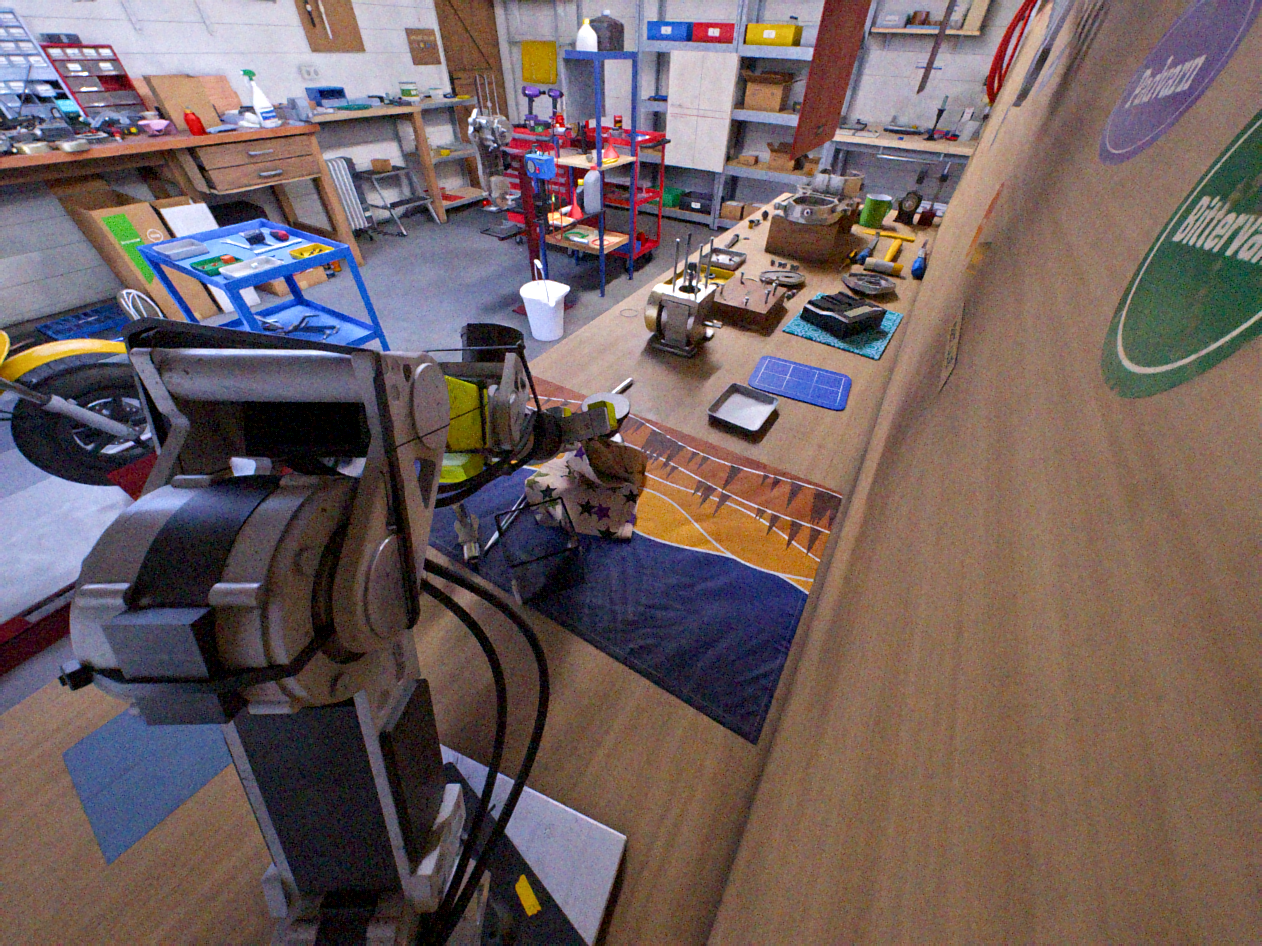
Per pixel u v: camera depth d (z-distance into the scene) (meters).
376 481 0.152
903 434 0.424
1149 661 0.073
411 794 0.192
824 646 0.361
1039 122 0.414
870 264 1.284
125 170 2.857
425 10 3.980
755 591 0.529
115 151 2.257
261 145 2.736
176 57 2.864
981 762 0.105
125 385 1.439
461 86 4.589
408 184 4.418
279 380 0.150
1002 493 0.155
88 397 1.384
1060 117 0.330
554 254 3.854
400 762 0.182
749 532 0.593
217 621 0.121
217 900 0.330
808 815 0.216
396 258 3.679
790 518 0.612
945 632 0.153
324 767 0.175
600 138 2.597
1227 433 0.077
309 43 3.382
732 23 3.509
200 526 0.129
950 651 0.144
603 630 0.489
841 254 1.396
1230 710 0.059
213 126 2.684
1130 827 0.065
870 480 0.519
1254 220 0.091
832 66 0.536
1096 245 0.166
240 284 1.383
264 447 0.173
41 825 0.358
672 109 4.006
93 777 0.381
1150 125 0.163
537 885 0.324
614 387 0.829
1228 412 0.079
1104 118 0.223
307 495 0.140
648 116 4.519
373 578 0.145
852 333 0.985
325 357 0.151
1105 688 0.080
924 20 3.162
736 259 1.328
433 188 4.156
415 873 0.199
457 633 0.483
